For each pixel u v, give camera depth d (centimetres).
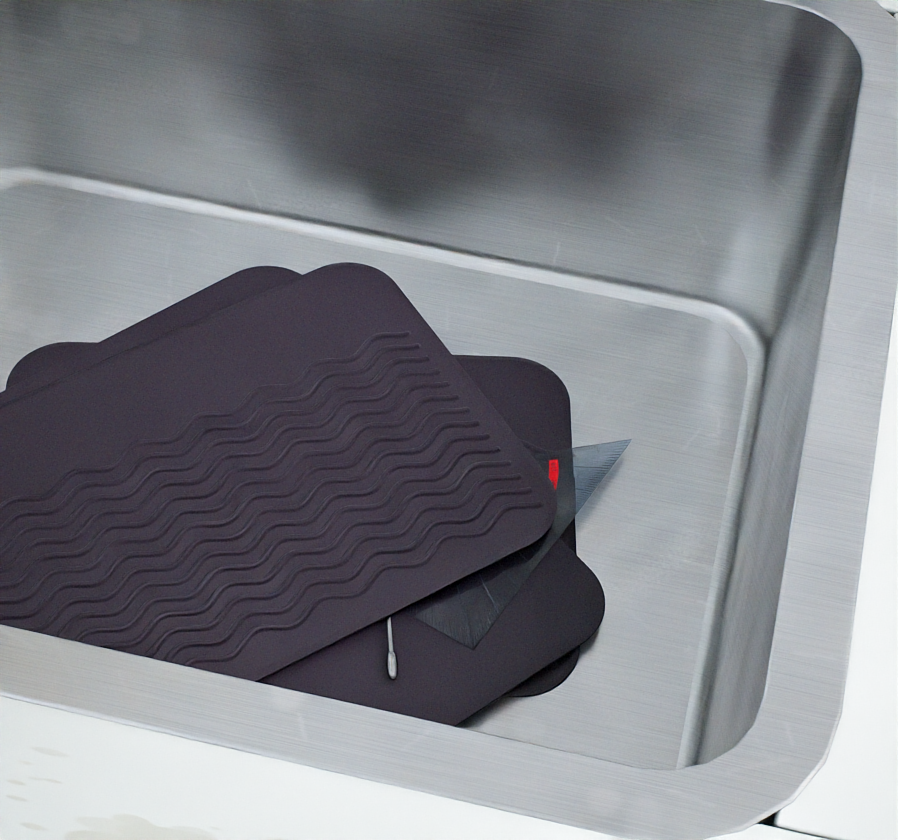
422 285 89.8
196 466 81.6
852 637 60.3
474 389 84.1
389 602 77.8
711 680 77.2
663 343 88.3
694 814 56.3
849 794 57.0
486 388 86.1
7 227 90.8
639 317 89.2
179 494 80.6
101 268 89.5
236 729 57.3
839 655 59.7
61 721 57.3
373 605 77.7
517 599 79.0
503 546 79.4
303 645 76.6
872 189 71.7
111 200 92.1
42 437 82.4
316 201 90.5
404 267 90.4
